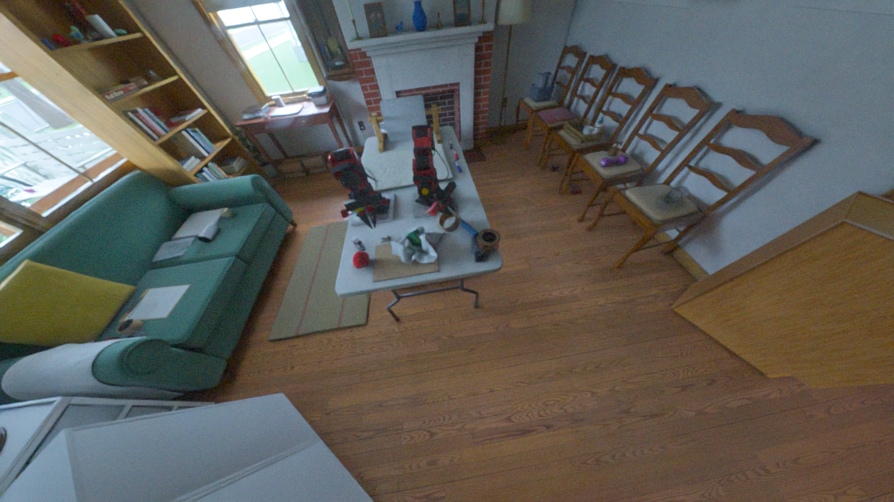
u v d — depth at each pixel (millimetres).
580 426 1127
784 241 994
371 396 1282
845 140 914
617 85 1965
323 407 1264
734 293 1136
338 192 2607
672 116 1571
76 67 1426
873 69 824
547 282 1659
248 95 2475
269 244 1841
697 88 1398
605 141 2025
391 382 1320
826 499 901
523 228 2021
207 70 2253
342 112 2760
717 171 1370
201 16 1948
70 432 593
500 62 2590
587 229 1944
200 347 1222
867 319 820
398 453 1115
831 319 898
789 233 1024
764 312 1071
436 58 2182
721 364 1244
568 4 2269
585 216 2057
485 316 1531
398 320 1556
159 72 1834
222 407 954
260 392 1335
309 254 2011
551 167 2549
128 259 1432
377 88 2343
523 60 2606
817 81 957
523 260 1800
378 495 1025
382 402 1259
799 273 915
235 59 2214
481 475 1043
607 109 2116
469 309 1572
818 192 1007
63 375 874
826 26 908
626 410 1152
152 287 1368
